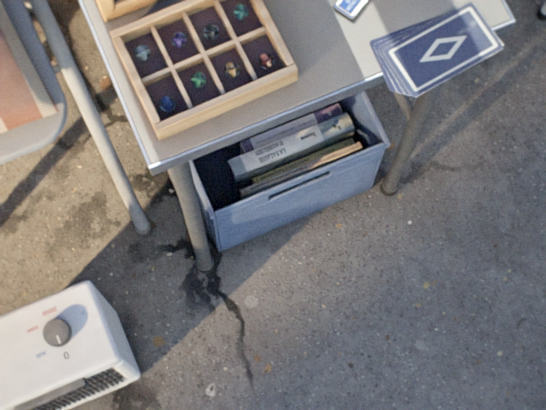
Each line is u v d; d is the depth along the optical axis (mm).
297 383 1552
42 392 1301
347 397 1547
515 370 1563
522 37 1721
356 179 1539
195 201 1222
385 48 988
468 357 1568
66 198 1627
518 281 1603
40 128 1178
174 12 969
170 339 1567
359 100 1460
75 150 1650
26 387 1297
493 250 1616
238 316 1579
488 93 1691
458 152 1661
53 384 1299
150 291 1587
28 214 1618
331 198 1586
